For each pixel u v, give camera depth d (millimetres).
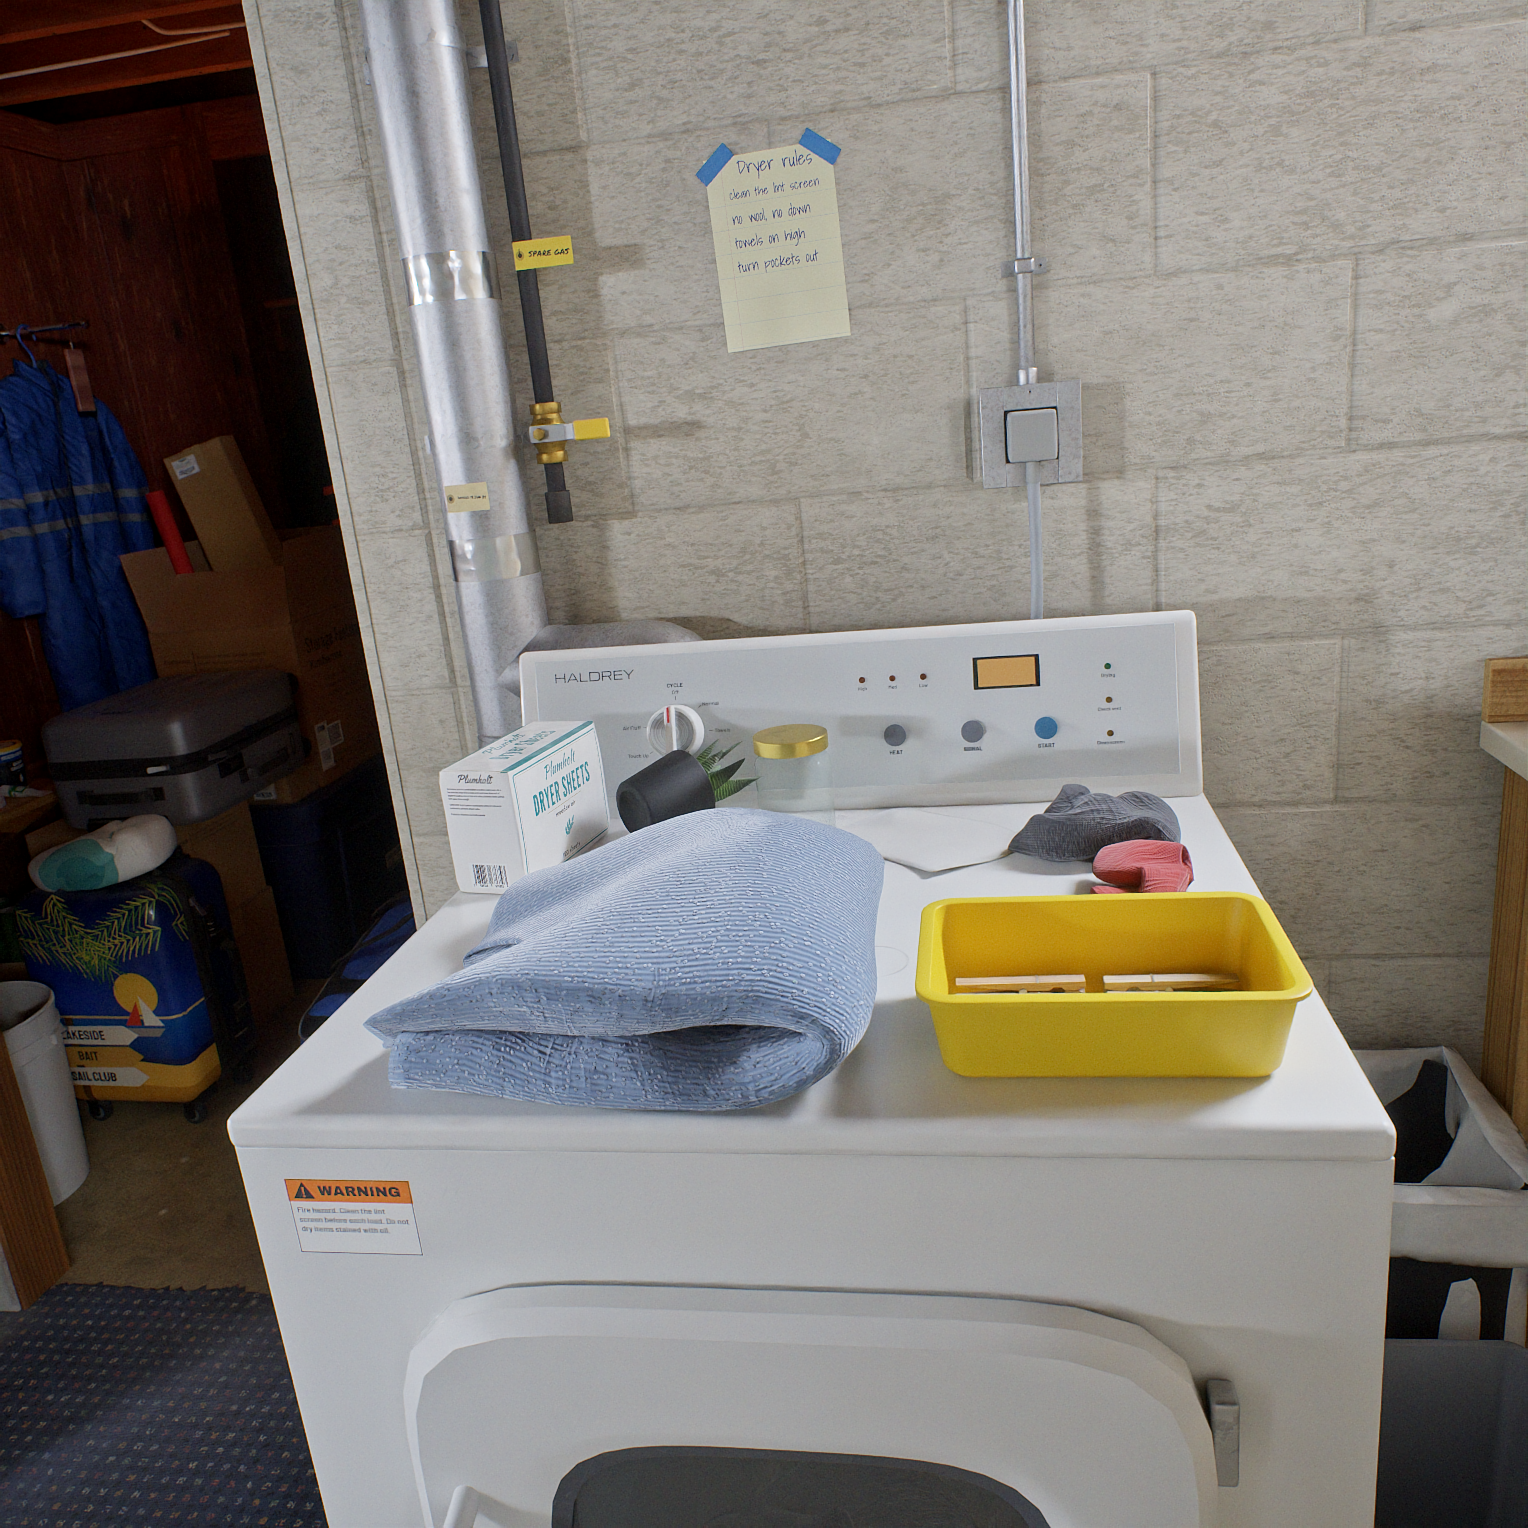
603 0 1304
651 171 1346
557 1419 753
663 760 1157
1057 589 1408
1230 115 1245
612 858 928
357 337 1450
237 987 2557
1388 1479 1251
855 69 1285
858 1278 731
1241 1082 697
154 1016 2415
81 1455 1699
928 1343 695
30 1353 1906
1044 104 1267
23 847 3108
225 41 2943
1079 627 1176
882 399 1378
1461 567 1334
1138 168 1271
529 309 1340
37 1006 2389
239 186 3391
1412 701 1383
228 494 3192
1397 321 1275
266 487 3512
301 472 3588
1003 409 1306
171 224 3356
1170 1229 688
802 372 1383
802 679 1221
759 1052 722
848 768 1217
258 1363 1838
